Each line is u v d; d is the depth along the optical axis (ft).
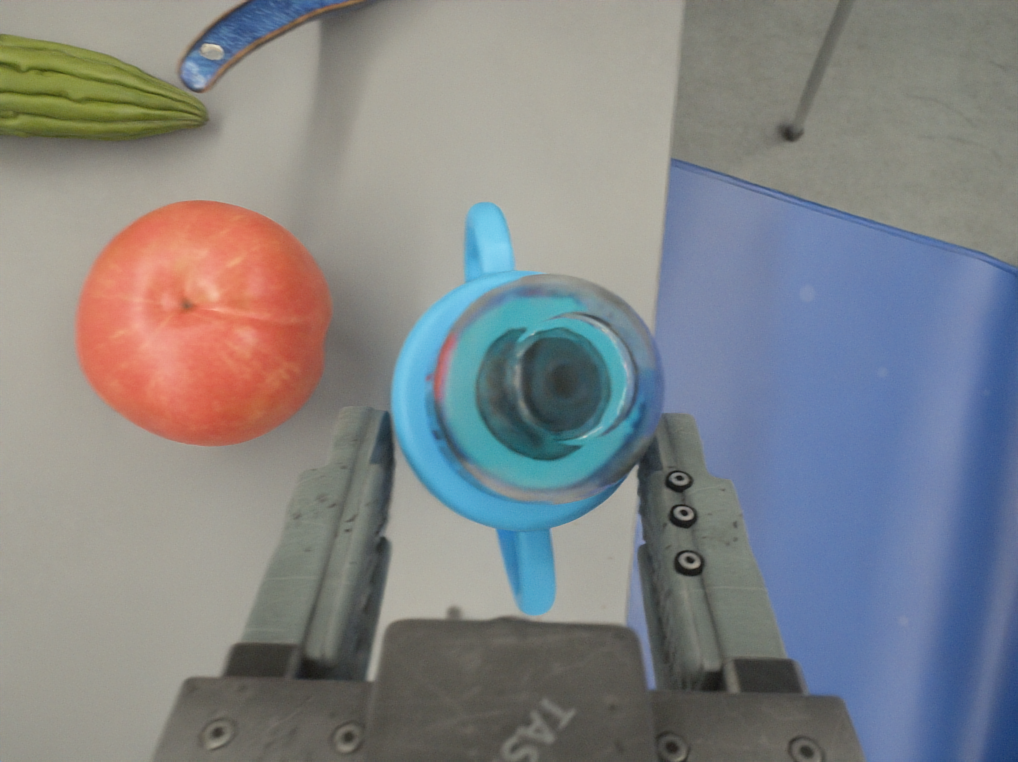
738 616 0.437
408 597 1.017
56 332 0.998
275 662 0.407
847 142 3.773
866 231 2.054
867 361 2.086
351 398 1.032
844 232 2.051
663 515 0.508
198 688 0.365
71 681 0.962
